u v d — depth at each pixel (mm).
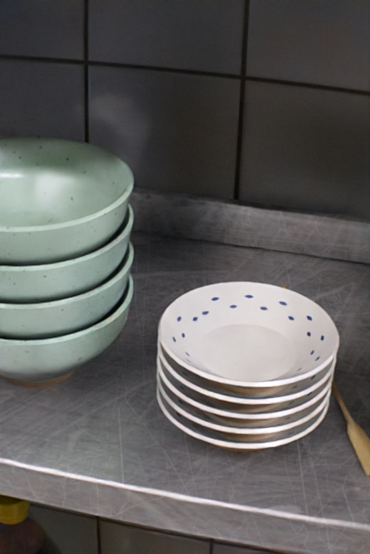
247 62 567
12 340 431
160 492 418
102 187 477
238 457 440
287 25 549
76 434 450
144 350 513
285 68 563
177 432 454
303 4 540
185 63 577
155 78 586
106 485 423
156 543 802
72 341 438
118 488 422
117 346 516
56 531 825
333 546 410
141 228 628
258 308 462
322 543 410
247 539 420
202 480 425
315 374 428
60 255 416
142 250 609
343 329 537
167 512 422
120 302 490
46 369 445
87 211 477
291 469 433
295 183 601
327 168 590
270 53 561
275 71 566
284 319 456
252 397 424
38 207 487
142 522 429
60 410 466
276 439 428
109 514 432
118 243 435
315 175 595
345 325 541
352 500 415
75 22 579
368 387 490
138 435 451
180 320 445
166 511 422
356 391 486
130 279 483
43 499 437
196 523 421
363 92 561
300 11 543
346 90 563
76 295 436
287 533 412
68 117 614
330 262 604
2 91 615
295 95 571
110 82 595
